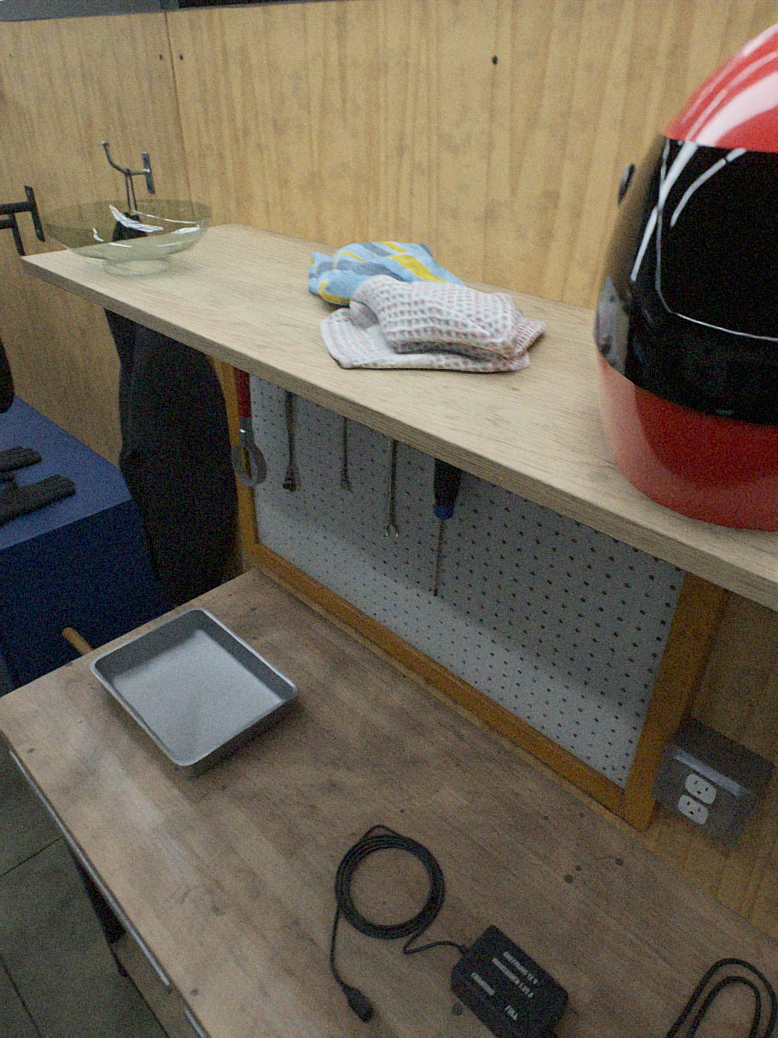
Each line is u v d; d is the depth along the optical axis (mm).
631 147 667
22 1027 1624
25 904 1859
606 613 879
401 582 1166
